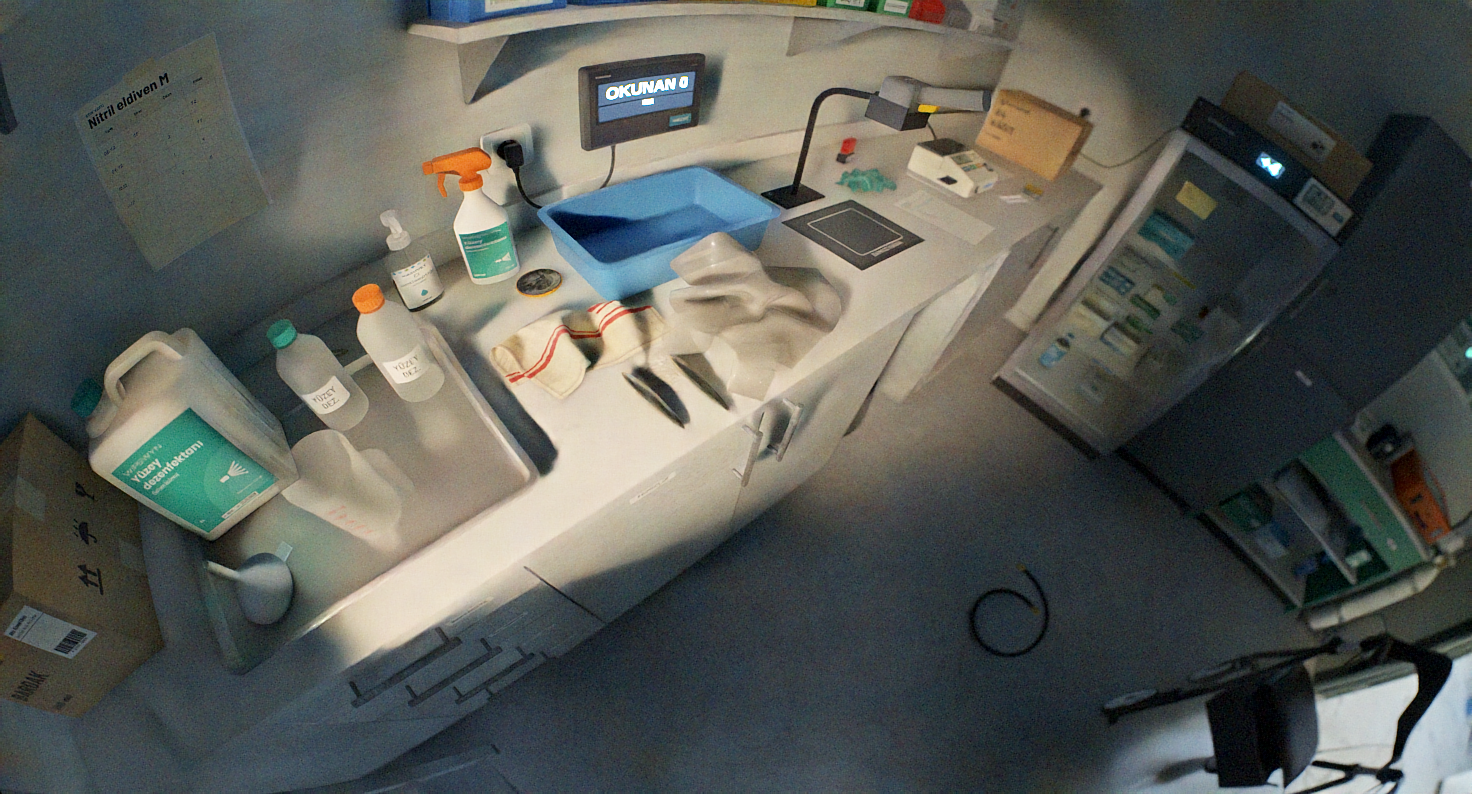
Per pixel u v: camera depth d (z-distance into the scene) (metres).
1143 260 1.485
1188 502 1.596
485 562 0.451
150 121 0.193
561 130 0.714
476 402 0.553
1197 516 1.662
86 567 0.168
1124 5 1.025
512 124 0.640
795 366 0.689
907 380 1.733
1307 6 0.521
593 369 0.633
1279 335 1.050
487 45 0.409
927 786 0.978
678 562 1.103
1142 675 1.215
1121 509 1.660
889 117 0.693
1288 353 1.047
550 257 0.768
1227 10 0.766
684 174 0.850
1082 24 1.190
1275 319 1.039
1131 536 1.584
